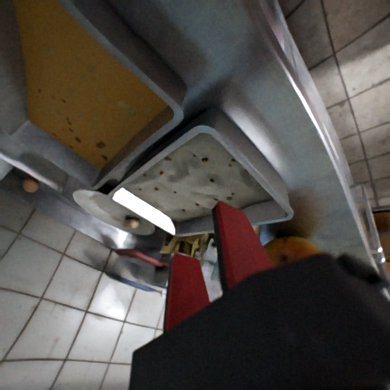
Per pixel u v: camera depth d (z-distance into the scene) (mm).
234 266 72
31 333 462
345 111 871
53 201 561
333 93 820
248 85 143
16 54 151
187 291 113
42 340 473
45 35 137
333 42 670
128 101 178
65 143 270
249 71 133
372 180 1177
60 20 125
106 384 547
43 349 471
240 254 80
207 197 280
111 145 247
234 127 174
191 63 140
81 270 592
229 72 138
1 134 309
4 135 309
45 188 520
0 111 185
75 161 284
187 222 366
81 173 289
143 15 116
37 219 535
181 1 105
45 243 537
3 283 448
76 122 223
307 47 705
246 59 126
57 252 555
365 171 1136
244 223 105
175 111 135
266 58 121
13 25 133
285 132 170
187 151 209
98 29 96
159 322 729
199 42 124
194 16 110
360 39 648
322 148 170
